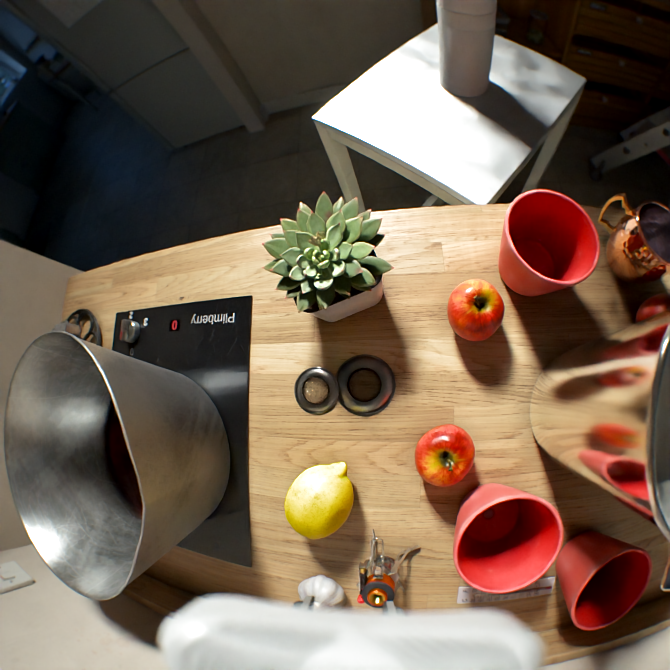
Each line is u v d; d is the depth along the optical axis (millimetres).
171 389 342
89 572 265
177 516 270
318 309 325
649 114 815
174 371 458
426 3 799
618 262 277
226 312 446
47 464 348
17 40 1587
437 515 331
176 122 1577
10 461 295
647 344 131
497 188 391
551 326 326
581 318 315
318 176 1500
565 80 372
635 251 241
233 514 397
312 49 1225
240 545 387
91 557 293
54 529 298
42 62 1604
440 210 385
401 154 440
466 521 241
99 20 742
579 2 460
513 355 335
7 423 301
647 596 205
